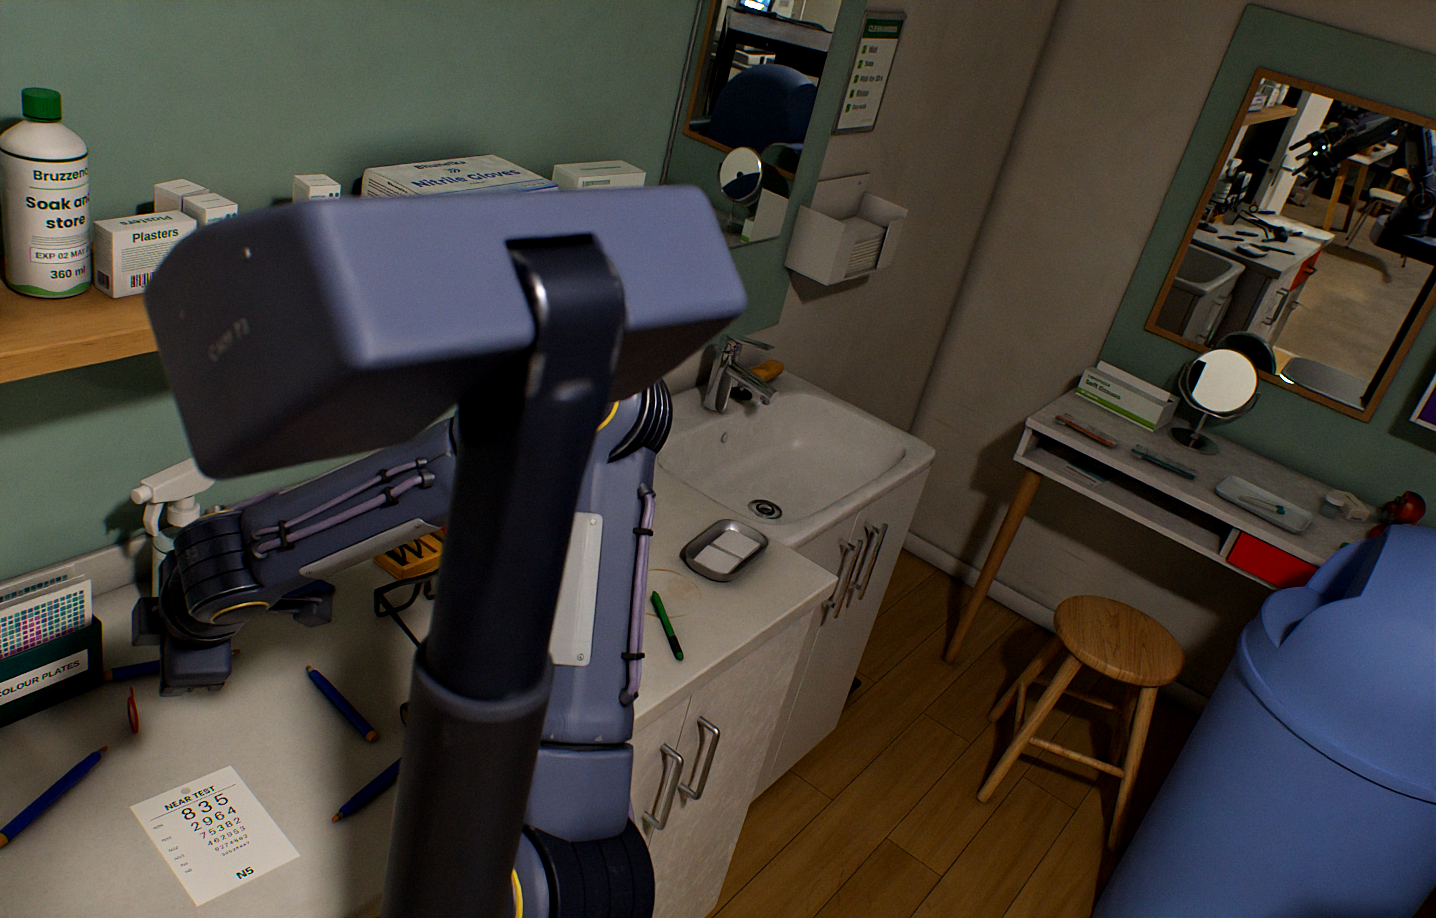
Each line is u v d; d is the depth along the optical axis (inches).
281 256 12.52
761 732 73.60
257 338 12.92
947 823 102.03
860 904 91.91
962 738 112.67
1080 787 110.33
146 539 54.44
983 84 108.89
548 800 29.92
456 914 18.25
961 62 102.96
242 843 43.82
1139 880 88.41
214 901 41.53
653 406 31.96
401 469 32.47
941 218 115.45
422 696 16.55
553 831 29.84
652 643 59.97
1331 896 77.06
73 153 39.41
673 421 84.00
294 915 41.77
